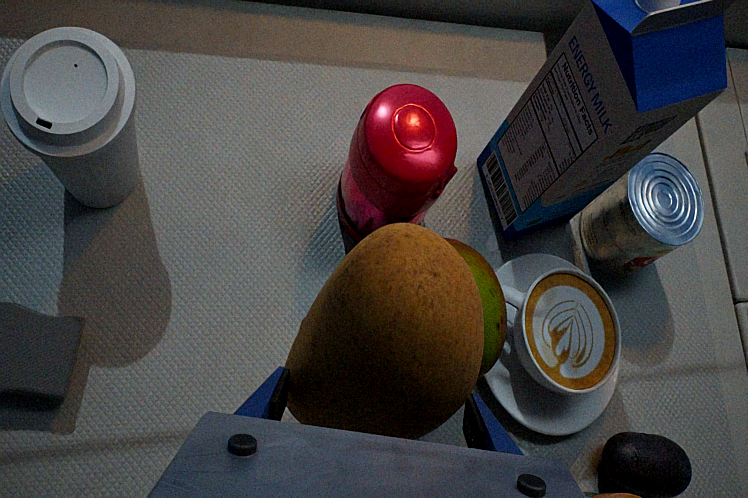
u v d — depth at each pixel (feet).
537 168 1.773
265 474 0.392
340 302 0.643
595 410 1.885
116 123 1.473
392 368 0.619
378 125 1.576
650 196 1.875
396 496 0.388
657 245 1.852
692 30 1.384
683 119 1.529
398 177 1.558
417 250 0.633
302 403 0.740
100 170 1.570
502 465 0.450
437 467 0.433
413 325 0.608
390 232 0.652
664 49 1.364
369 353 0.619
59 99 1.439
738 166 2.356
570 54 1.531
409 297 0.608
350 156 1.690
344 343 0.634
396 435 0.694
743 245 2.256
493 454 0.466
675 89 1.386
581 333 1.804
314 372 0.693
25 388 1.550
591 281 1.843
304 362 0.715
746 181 2.344
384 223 1.753
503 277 1.951
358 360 0.627
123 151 1.591
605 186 1.864
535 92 1.703
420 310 0.609
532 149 1.776
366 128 1.581
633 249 1.920
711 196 2.321
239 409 0.610
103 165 1.556
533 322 1.782
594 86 1.474
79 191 1.672
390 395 0.638
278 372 0.734
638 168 1.890
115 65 1.476
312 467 0.409
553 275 1.838
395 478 0.410
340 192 1.880
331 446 0.442
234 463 0.400
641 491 1.791
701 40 1.395
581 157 1.576
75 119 1.429
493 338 1.502
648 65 1.354
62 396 1.571
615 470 1.793
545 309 1.801
